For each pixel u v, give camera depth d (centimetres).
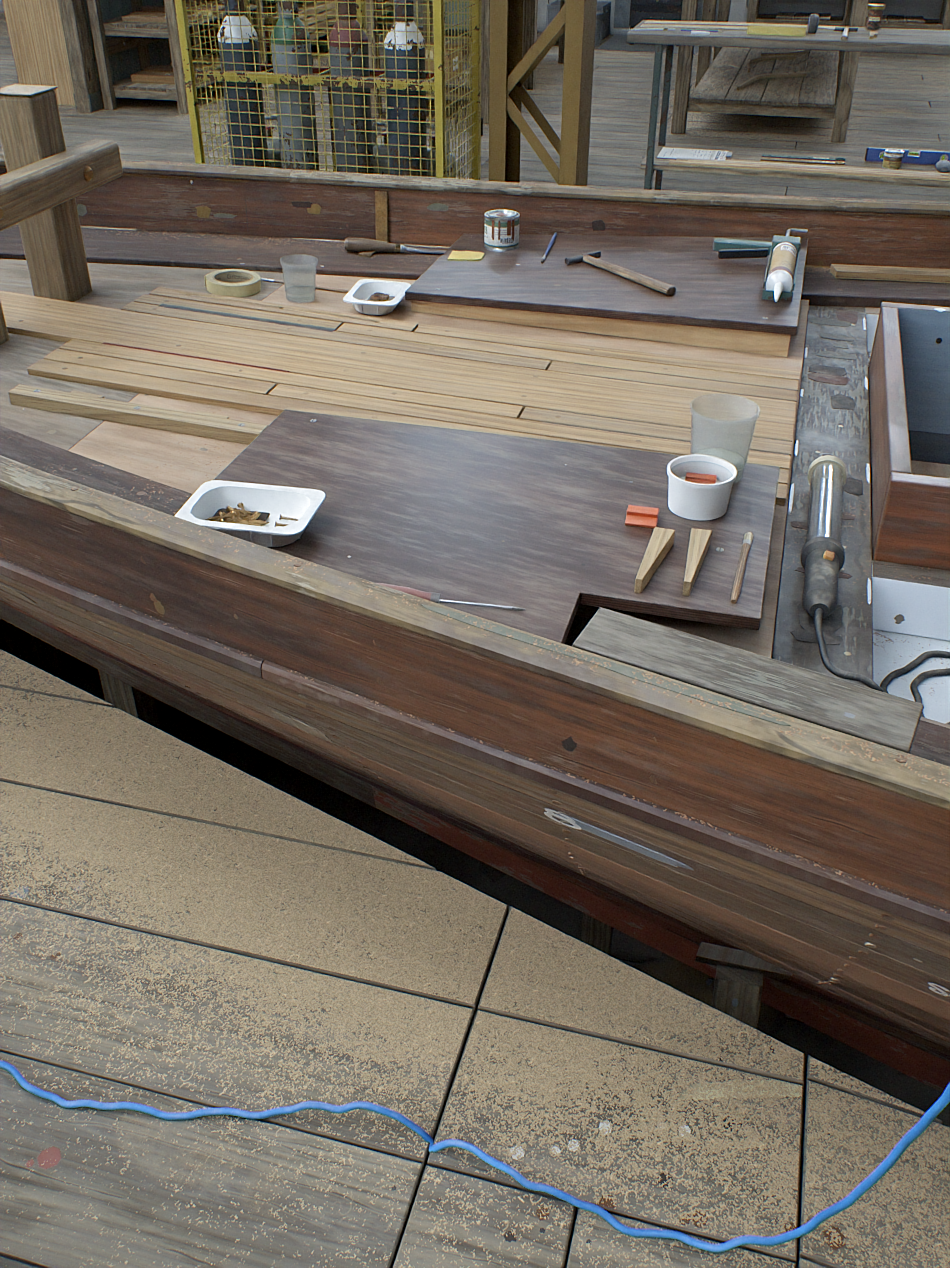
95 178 218.1
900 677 150.8
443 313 230.8
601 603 136.8
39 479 137.6
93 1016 168.8
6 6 739.8
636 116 730.7
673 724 109.0
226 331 215.2
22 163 213.2
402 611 118.4
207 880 191.0
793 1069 161.3
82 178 214.2
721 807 112.4
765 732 104.2
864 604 149.4
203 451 177.7
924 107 754.5
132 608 141.8
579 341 221.2
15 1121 154.9
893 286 253.3
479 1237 141.9
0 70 884.6
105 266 246.4
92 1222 143.5
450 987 173.0
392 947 179.3
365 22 541.3
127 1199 145.9
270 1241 141.5
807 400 202.7
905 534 155.5
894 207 258.6
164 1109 156.3
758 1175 148.5
